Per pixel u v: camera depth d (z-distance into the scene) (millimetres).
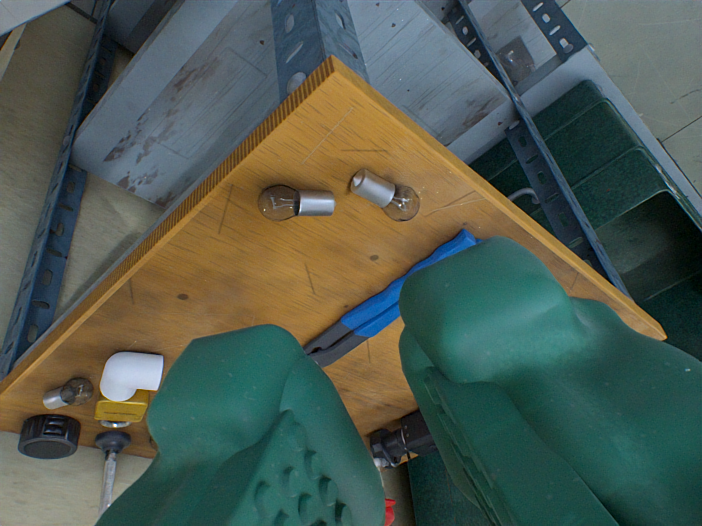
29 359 468
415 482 794
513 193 832
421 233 400
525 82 889
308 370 66
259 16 653
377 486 72
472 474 52
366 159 342
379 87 745
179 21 645
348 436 69
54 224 701
